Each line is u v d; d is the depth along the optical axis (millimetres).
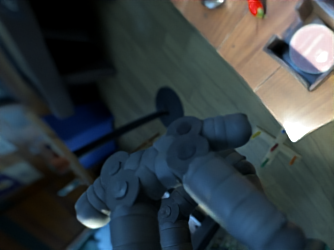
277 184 1479
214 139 53
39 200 888
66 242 1151
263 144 1194
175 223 70
